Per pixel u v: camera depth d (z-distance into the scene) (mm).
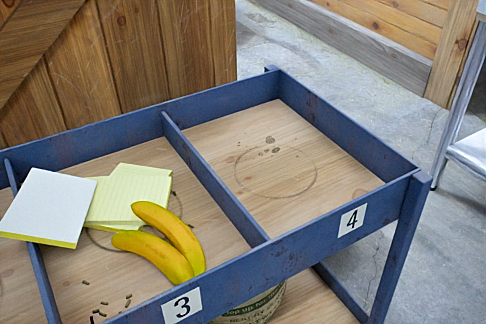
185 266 593
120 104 1135
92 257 648
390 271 819
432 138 2000
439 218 1611
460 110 1480
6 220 597
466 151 1552
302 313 1047
